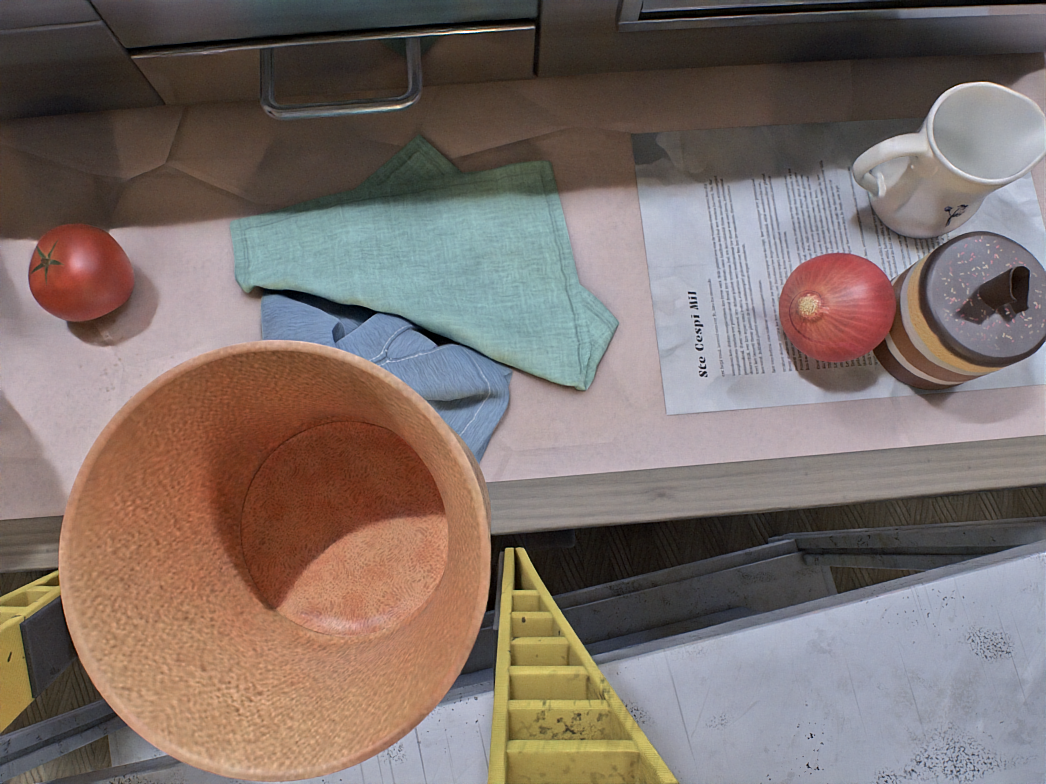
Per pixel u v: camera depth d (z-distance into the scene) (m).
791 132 0.542
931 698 0.427
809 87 0.551
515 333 0.496
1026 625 0.436
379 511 0.194
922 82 0.553
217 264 0.517
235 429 0.161
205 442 0.157
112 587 0.141
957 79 0.554
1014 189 0.535
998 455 0.496
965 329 0.433
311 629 0.189
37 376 0.500
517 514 0.485
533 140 0.539
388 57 0.496
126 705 0.132
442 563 0.191
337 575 0.192
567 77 0.550
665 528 1.194
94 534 0.139
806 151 0.539
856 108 0.547
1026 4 0.478
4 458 0.488
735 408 0.499
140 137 0.537
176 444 0.149
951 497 1.209
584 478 0.490
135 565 0.147
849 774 0.418
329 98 0.544
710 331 0.510
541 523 0.484
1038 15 0.505
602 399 0.500
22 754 0.776
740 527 1.196
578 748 0.090
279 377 0.146
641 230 0.526
